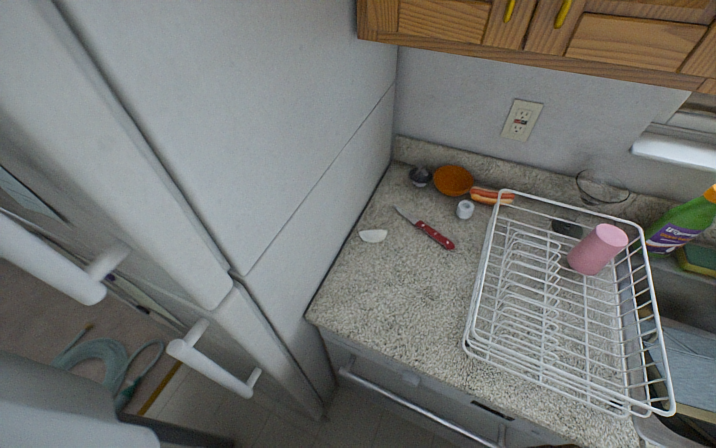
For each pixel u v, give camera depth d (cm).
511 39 41.8
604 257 68.5
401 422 132.5
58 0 18.7
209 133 31.2
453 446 126.8
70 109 20.2
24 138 20.1
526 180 90.9
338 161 64.4
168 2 23.8
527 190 93.2
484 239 84.3
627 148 75.3
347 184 73.7
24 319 165.0
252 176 39.7
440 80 82.3
